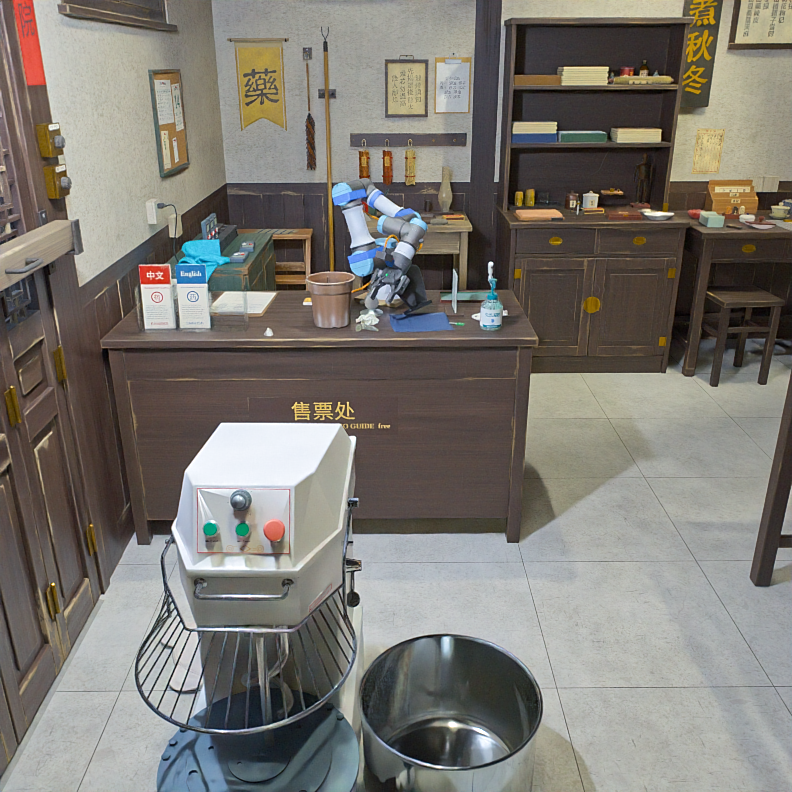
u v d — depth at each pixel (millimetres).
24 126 2019
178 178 3533
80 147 2418
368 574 2665
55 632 2198
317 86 4371
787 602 2519
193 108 3809
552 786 1878
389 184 4576
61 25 2283
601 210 4308
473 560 2739
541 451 3512
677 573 2665
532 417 3852
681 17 3987
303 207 4627
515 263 4151
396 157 4519
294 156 4513
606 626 2414
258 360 2567
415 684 2010
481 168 4542
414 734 2023
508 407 2640
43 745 1996
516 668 1892
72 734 2029
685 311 4882
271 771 1497
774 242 4071
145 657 2293
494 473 2736
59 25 2269
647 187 4561
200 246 3257
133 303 2908
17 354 1984
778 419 3822
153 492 2756
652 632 2388
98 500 2543
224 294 3002
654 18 3988
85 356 2441
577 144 4239
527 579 2636
